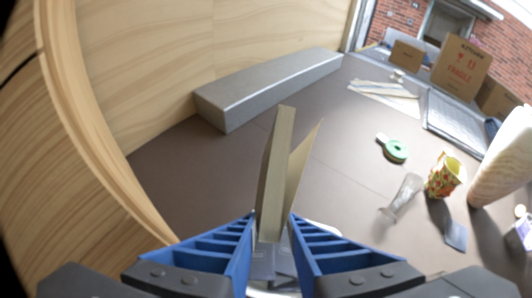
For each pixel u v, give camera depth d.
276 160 0.142
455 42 1.221
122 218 0.129
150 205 0.316
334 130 0.720
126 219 0.135
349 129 0.742
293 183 0.165
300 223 0.122
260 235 0.121
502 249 0.387
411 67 1.580
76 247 0.070
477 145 0.821
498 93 1.178
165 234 0.221
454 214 0.501
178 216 0.375
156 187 0.411
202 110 0.622
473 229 0.457
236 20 0.607
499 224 0.471
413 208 0.507
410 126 0.849
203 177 0.473
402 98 1.072
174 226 0.354
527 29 1.574
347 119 0.791
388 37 2.464
